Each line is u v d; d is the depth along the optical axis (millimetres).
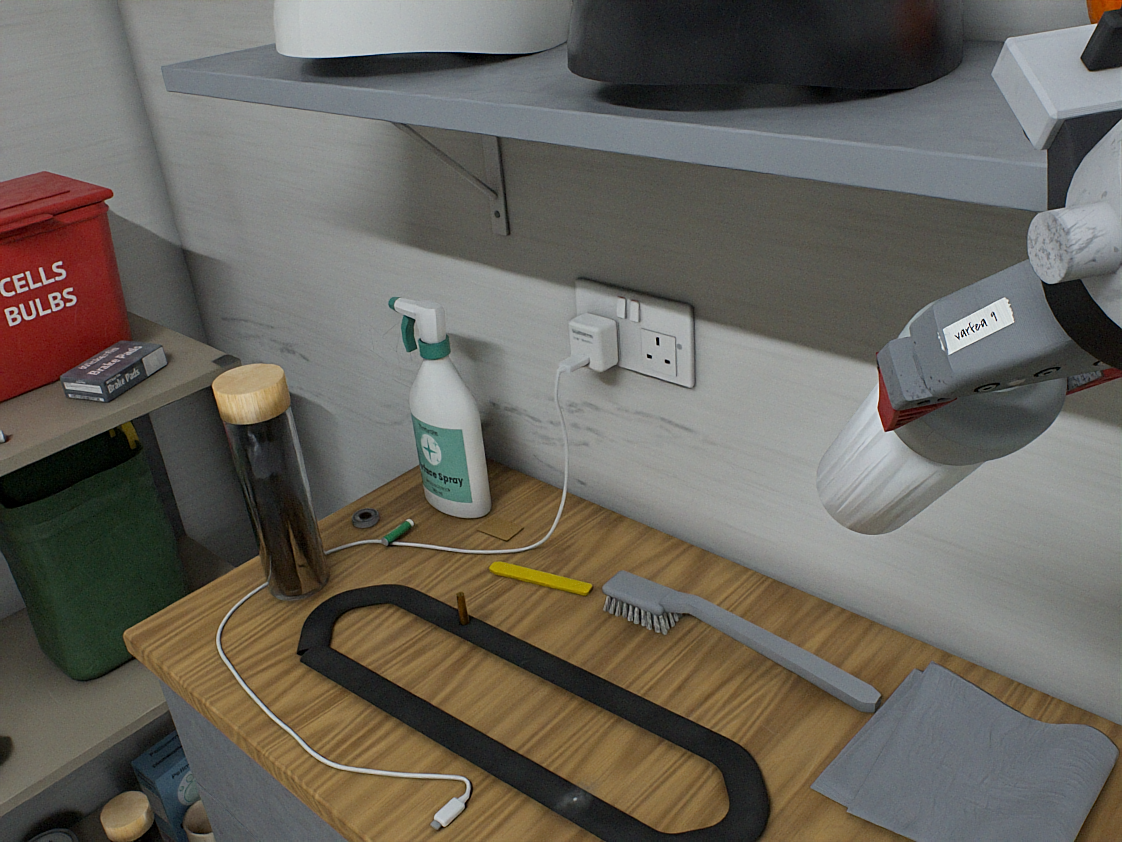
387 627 1012
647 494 1120
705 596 1014
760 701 883
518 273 1117
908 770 797
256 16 1255
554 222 1047
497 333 1185
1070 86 309
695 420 1025
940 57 591
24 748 1324
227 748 1005
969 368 320
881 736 830
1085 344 297
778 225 866
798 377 917
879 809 766
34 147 1444
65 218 1245
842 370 882
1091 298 284
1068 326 298
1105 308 270
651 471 1101
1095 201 263
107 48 1480
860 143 486
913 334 343
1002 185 448
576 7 589
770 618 977
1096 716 837
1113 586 791
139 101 1536
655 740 854
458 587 1059
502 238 1112
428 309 1072
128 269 1594
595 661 945
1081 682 845
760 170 529
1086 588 808
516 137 639
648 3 541
